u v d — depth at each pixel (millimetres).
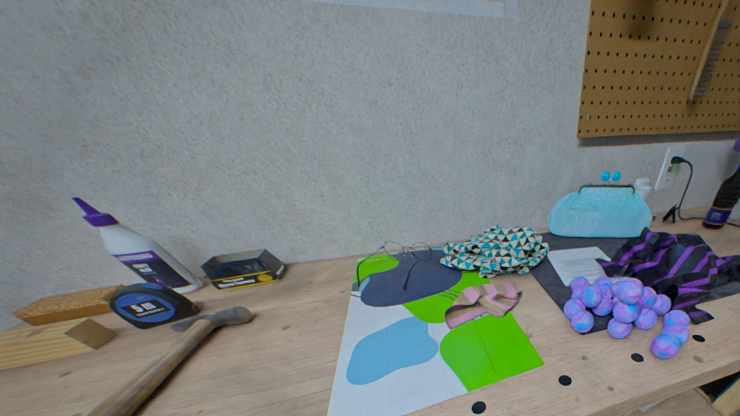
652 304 368
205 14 352
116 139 396
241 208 499
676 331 331
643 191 689
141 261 438
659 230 719
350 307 443
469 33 447
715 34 536
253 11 362
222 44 372
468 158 572
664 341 316
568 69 526
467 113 519
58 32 326
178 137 415
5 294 467
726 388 1106
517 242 563
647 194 697
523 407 283
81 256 468
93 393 308
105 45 342
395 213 596
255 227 526
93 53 343
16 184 392
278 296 476
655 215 779
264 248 555
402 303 450
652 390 299
